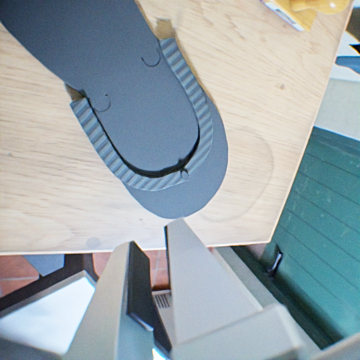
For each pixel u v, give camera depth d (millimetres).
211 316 55
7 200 183
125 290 73
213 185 276
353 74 772
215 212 301
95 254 1239
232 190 299
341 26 270
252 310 53
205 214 295
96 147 195
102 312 67
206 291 62
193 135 238
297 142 317
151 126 215
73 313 321
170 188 251
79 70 167
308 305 1173
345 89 885
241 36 221
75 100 179
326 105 958
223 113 249
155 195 246
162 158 233
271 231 369
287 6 211
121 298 69
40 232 208
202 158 250
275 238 1393
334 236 1081
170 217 266
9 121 162
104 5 156
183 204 267
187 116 227
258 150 292
